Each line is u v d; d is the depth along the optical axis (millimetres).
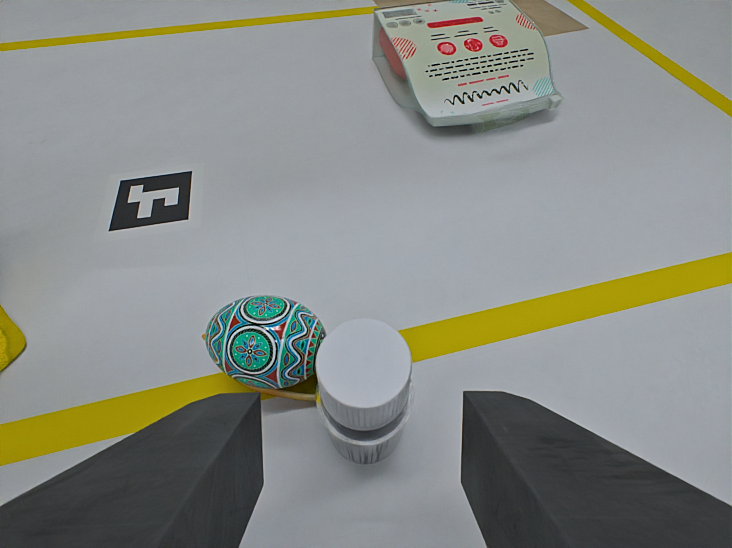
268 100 339
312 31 419
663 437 175
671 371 193
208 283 225
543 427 74
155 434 71
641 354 199
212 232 248
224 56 386
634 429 177
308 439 175
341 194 269
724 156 293
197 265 232
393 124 318
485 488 75
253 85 354
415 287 223
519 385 189
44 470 167
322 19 437
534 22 431
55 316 212
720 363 196
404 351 110
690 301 217
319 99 340
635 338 204
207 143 303
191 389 188
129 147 300
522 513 58
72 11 451
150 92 347
